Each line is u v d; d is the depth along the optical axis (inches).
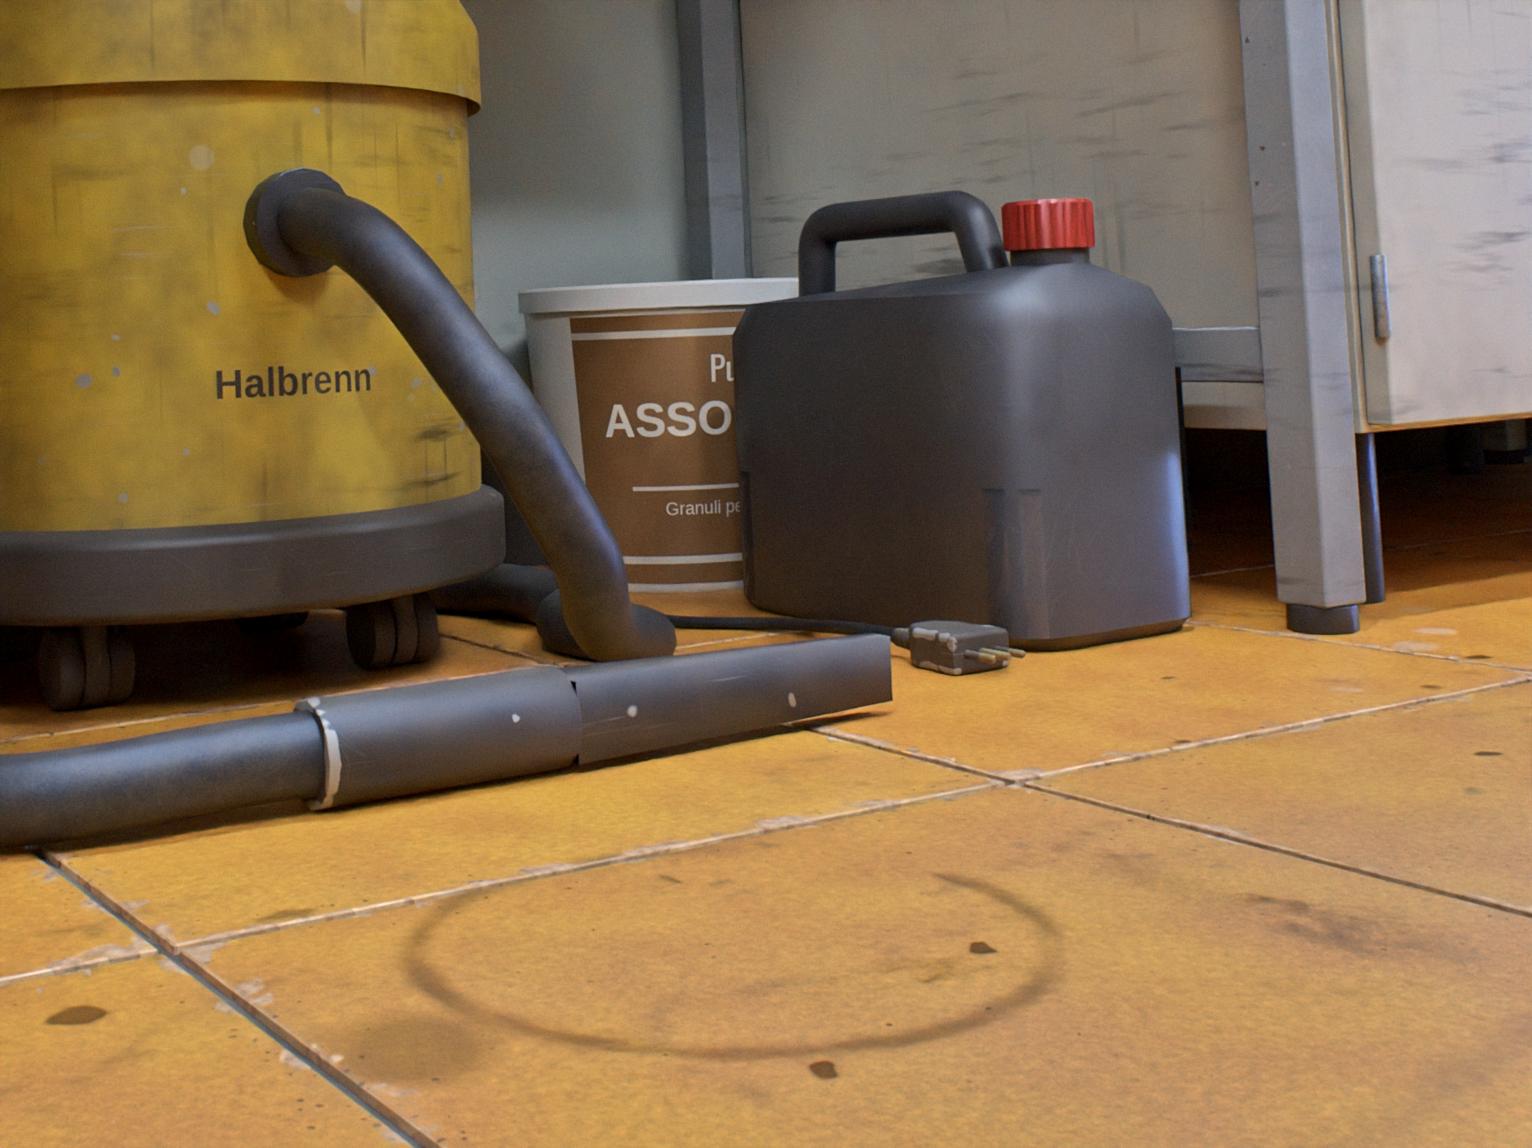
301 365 37.32
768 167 60.92
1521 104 44.90
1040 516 39.74
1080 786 28.73
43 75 36.72
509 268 58.00
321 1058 19.29
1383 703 33.63
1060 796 28.52
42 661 38.02
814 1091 17.90
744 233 62.22
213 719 36.34
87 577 35.81
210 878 25.71
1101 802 27.85
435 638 40.93
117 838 27.96
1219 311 45.81
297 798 28.79
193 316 36.68
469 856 26.27
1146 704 34.34
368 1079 18.61
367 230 34.68
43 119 37.01
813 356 44.69
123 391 36.48
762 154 61.19
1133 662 38.34
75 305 36.65
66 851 27.36
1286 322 41.20
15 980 22.07
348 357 37.90
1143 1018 19.38
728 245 59.56
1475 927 21.72
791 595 45.34
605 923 23.12
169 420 36.49
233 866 26.25
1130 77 48.16
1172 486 41.57
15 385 36.87
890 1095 17.74
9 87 36.88
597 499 51.35
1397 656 37.87
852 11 57.39
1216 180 45.88
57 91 36.98
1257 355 42.12
